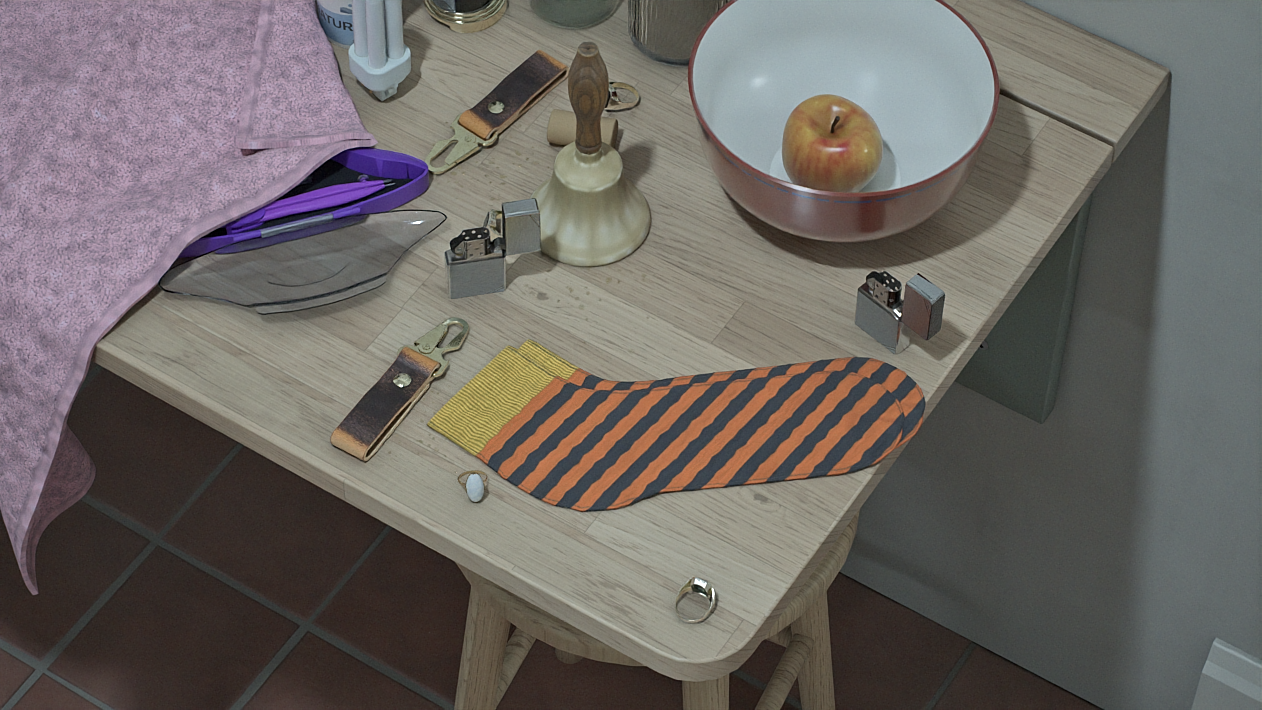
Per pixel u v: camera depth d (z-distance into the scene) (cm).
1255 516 251.7
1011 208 215.8
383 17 214.7
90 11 225.3
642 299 210.3
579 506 199.5
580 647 229.4
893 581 285.5
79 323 207.5
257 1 226.1
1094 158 218.8
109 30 219.5
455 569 288.6
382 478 200.9
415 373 204.8
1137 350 246.7
